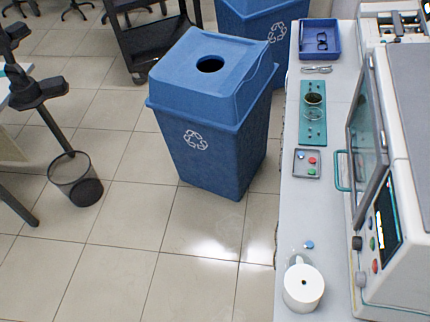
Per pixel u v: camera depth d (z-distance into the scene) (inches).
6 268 79.98
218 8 95.60
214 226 80.39
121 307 71.55
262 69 64.61
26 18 153.10
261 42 66.08
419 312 28.35
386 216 24.23
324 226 39.17
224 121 61.02
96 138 102.62
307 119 48.95
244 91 60.29
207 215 82.39
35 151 102.12
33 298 74.89
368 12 56.84
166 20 124.41
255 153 80.55
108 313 71.12
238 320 67.50
